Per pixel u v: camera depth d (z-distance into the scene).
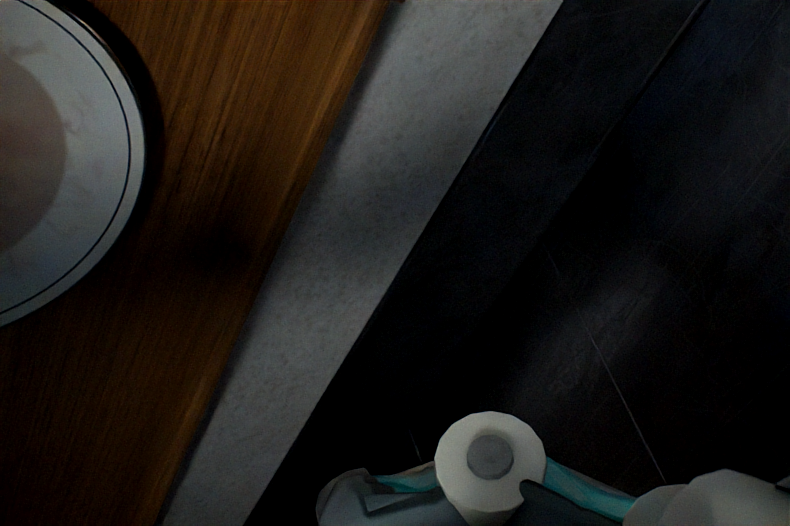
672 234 0.606
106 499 0.707
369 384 0.766
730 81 0.573
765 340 0.550
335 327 0.686
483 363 0.757
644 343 0.623
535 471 0.077
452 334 0.761
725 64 0.576
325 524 0.077
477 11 0.517
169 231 0.527
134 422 0.648
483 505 0.075
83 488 0.683
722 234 0.576
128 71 0.439
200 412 0.601
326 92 0.449
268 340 0.664
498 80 0.564
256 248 0.513
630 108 0.636
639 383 0.626
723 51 0.577
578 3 0.544
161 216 0.516
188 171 0.500
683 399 0.597
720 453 0.574
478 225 0.665
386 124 0.553
